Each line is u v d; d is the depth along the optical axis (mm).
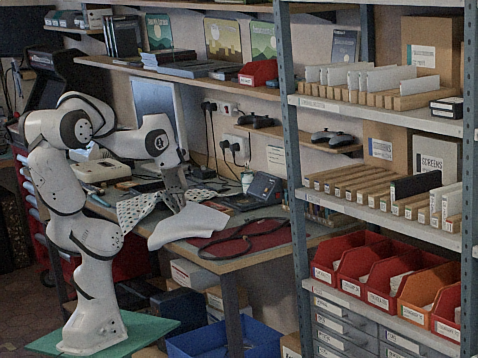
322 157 3052
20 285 4906
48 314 4487
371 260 2665
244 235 2809
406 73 2280
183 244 2776
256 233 2821
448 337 2239
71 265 4425
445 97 2215
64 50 4098
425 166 2468
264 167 3399
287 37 2387
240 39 3240
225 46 3343
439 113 2030
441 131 1982
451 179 2400
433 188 2358
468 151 1928
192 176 3637
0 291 4827
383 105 2177
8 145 4953
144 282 4280
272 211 3099
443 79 2285
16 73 4733
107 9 4028
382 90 2243
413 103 2146
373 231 2858
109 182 3529
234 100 3420
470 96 1871
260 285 3735
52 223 2334
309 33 2887
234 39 3274
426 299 2458
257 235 2823
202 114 3675
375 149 2630
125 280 4924
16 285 4908
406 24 2333
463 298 2100
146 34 3866
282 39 2378
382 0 2004
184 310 3562
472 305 2094
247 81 2859
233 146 3412
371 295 2463
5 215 4995
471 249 2024
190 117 3771
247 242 2749
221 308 3659
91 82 4231
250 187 3249
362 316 2524
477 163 1940
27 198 4600
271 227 2912
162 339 3557
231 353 2768
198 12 3436
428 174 2327
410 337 2331
